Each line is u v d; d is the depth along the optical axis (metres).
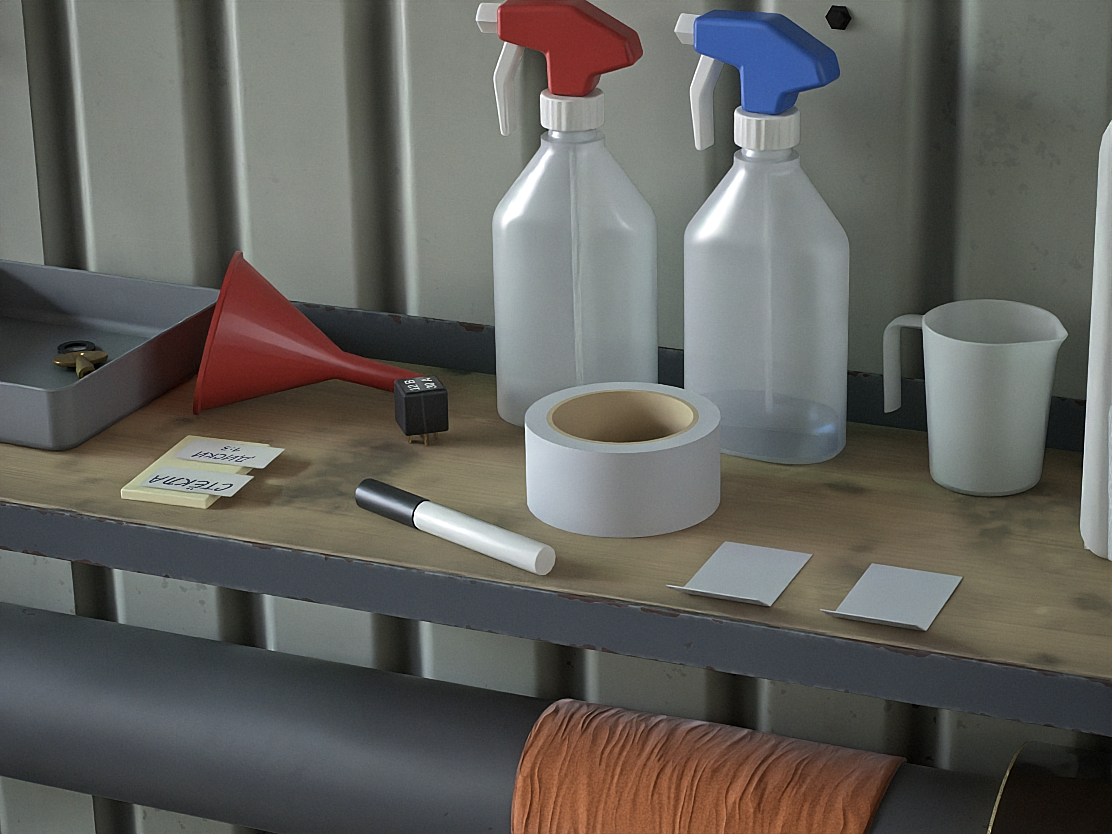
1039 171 1.541
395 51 1.684
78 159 1.801
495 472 1.570
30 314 1.817
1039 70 1.521
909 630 1.372
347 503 1.533
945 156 1.572
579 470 1.475
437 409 1.599
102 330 1.792
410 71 1.673
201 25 1.730
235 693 1.707
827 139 1.583
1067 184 1.537
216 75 1.741
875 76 1.559
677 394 1.543
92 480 1.570
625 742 1.623
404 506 1.494
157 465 1.573
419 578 1.453
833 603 1.403
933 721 1.698
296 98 1.710
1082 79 1.513
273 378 1.645
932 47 1.552
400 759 1.656
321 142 1.714
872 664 1.365
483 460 1.587
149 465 1.589
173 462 1.577
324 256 1.741
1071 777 1.523
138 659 1.742
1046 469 1.559
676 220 1.638
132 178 1.777
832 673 1.376
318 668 1.717
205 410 1.668
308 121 1.712
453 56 1.658
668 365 1.668
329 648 1.843
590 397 1.546
